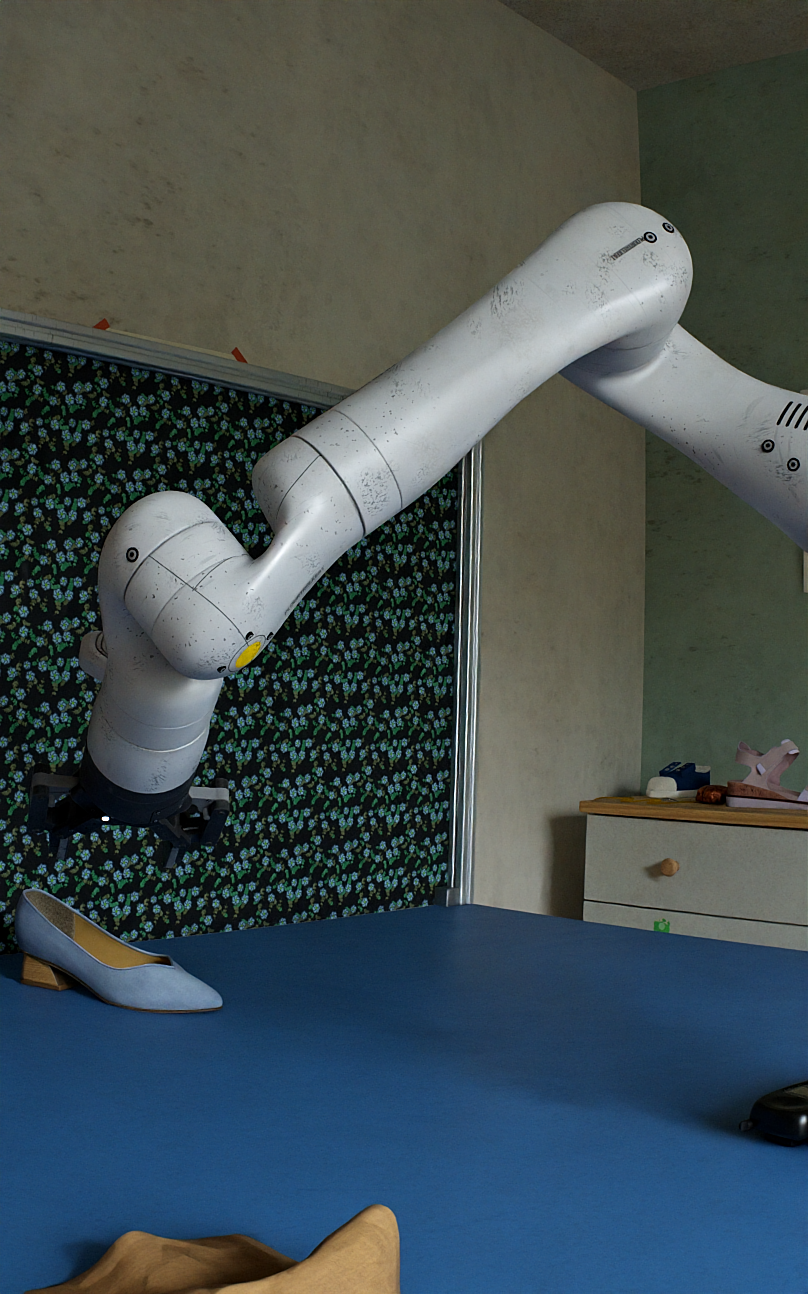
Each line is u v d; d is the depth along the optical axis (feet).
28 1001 4.026
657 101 9.808
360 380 7.516
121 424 5.152
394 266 7.745
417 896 6.329
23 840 4.810
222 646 2.209
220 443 5.510
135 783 2.647
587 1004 4.271
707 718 9.332
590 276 2.389
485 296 2.406
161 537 2.232
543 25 8.934
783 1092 2.867
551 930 5.722
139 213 6.343
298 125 7.160
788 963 4.913
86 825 2.920
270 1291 1.726
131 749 2.566
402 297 7.794
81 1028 3.739
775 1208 2.380
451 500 6.540
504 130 8.600
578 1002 4.301
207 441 5.461
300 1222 2.346
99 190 6.158
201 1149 2.744
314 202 7.252
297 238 7.153
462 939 5.475
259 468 2.334
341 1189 2.535
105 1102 3.039
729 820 7.528
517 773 8.565
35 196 5.883
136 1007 3.998
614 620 9.441
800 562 8.879
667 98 9.743
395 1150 2.790
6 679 4.775
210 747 5.454
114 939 4.297
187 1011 3.978
